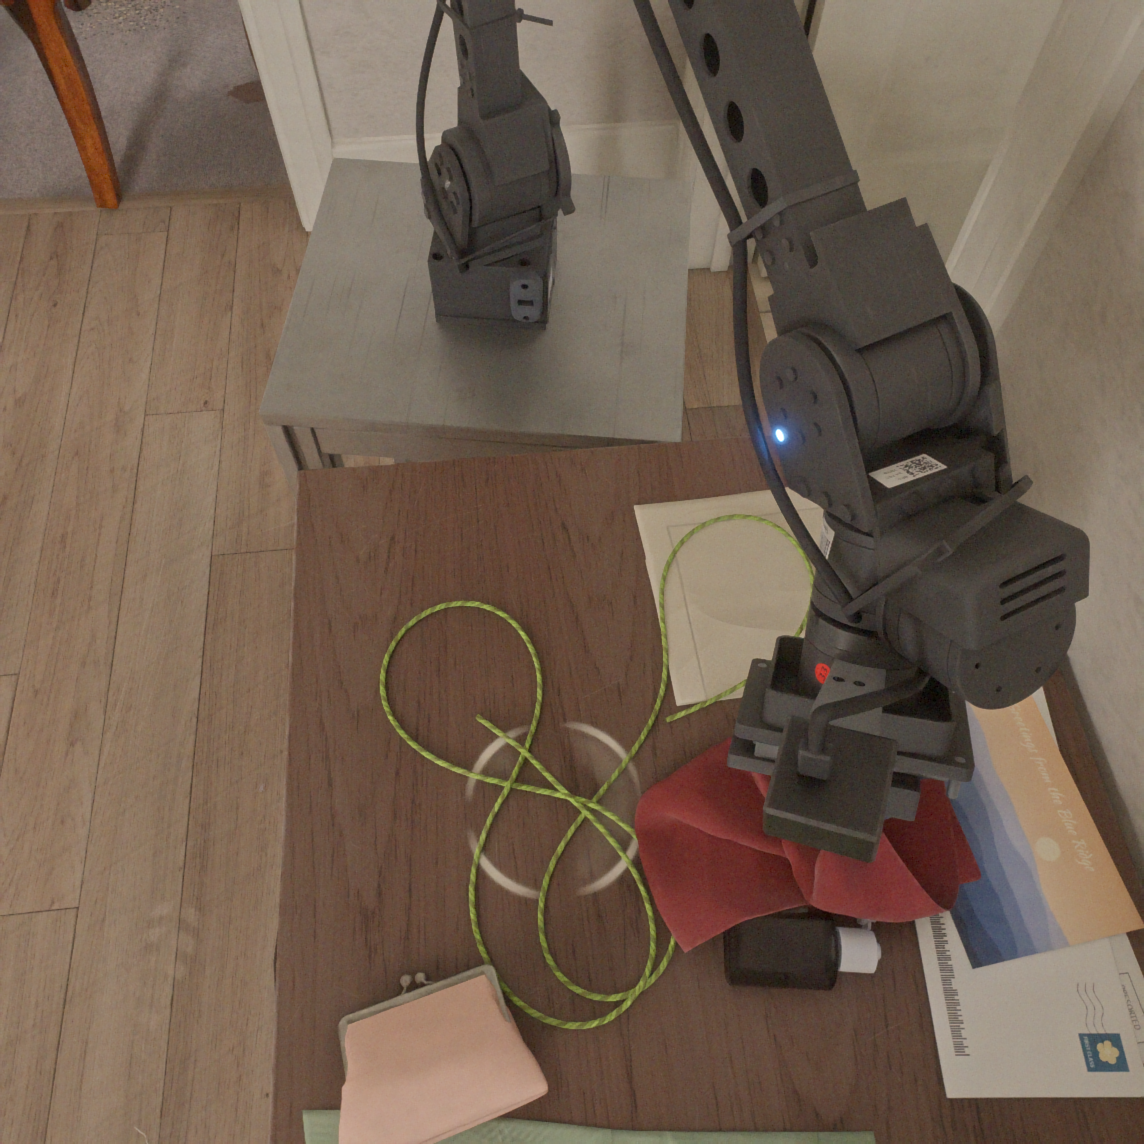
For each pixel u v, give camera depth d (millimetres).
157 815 1353
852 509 400
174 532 1568
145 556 1547
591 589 671
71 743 1401
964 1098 527
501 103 689
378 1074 495
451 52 1625
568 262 907
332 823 594
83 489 1605
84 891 1304
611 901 574
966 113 1567
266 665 1460
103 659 1463
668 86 419
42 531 1567
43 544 1556
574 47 1638
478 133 704
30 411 1679
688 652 647
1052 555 366
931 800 592
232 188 1940
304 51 1582
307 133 1708
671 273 901
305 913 569
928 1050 538
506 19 643
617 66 1674
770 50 388
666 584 671
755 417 440
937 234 1775
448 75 1658
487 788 605
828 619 460
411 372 843
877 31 1431
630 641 653
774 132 389
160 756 1392
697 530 690
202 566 1539
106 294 1808
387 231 924
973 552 370
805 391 399
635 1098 526
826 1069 533
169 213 1909
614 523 697
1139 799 595
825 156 394
